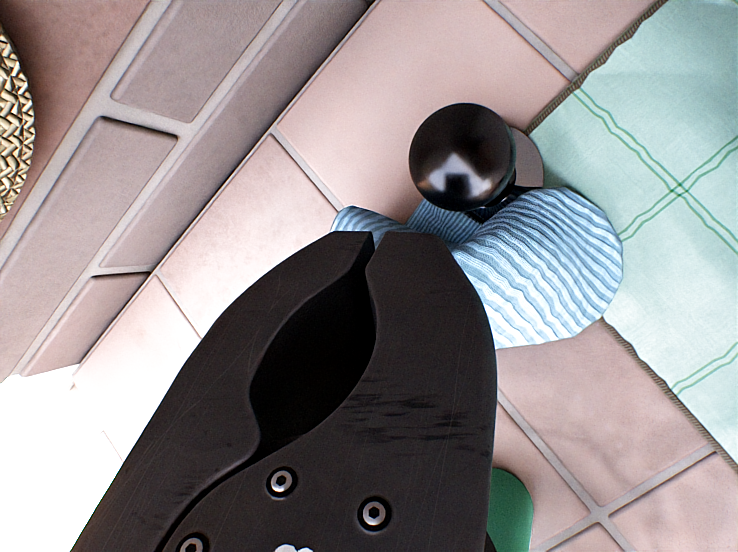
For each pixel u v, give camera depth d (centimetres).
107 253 32.0
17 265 26.6
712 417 23.1
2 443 187.4
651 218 23.5
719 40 21.9
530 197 22.1
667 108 22.9
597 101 24.1
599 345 25.0
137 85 22.5
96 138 23.3
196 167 30.6
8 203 21.1
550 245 20.9
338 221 22.6
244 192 32.6
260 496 7.7
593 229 23.6
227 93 27.5
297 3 25.4
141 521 7.6
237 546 7.1
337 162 29.9
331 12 27.4
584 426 25.5
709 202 22.5
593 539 25.7
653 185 23.4
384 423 8.4
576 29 24.3
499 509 23.4
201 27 22.3
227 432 8.7
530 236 20.1
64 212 25.8
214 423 8.8
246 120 30.2
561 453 26.0
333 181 30.1
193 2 20.9
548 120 25.0
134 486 8.1
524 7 25.2
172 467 8.3
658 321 23.7
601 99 24.0
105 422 39.5
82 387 40.2
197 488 7.9
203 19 22.0
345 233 14.5
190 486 8.0
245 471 8.0
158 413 9.2
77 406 166.8
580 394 25.5
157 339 36.6
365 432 8.3
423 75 27.5
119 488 8.1
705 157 22.5
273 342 10.4
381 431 8.3
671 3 22.5
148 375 37.2
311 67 30.3
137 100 23.2
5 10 16.2
